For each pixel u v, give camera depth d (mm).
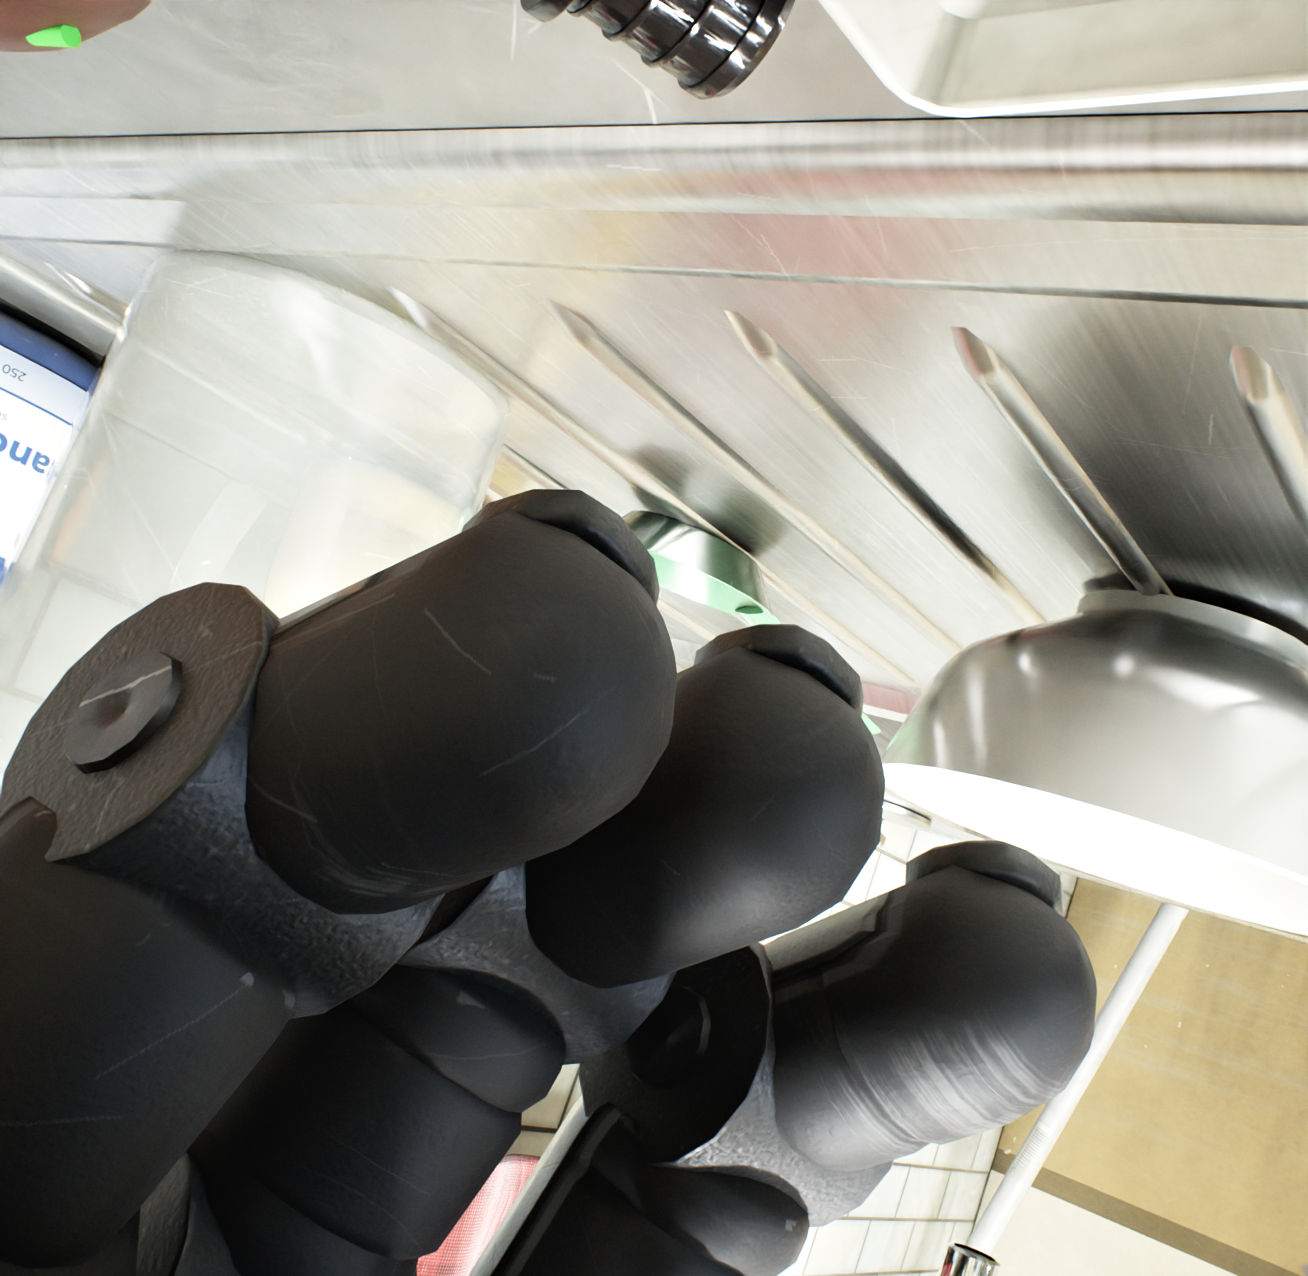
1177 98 132
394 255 281
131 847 63
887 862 1185
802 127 189
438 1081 80
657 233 231
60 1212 63
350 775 63
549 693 61
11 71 266
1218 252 180
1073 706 305
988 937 83
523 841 65
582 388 343
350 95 228
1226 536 291
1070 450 276
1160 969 1466
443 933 78
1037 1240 1441
